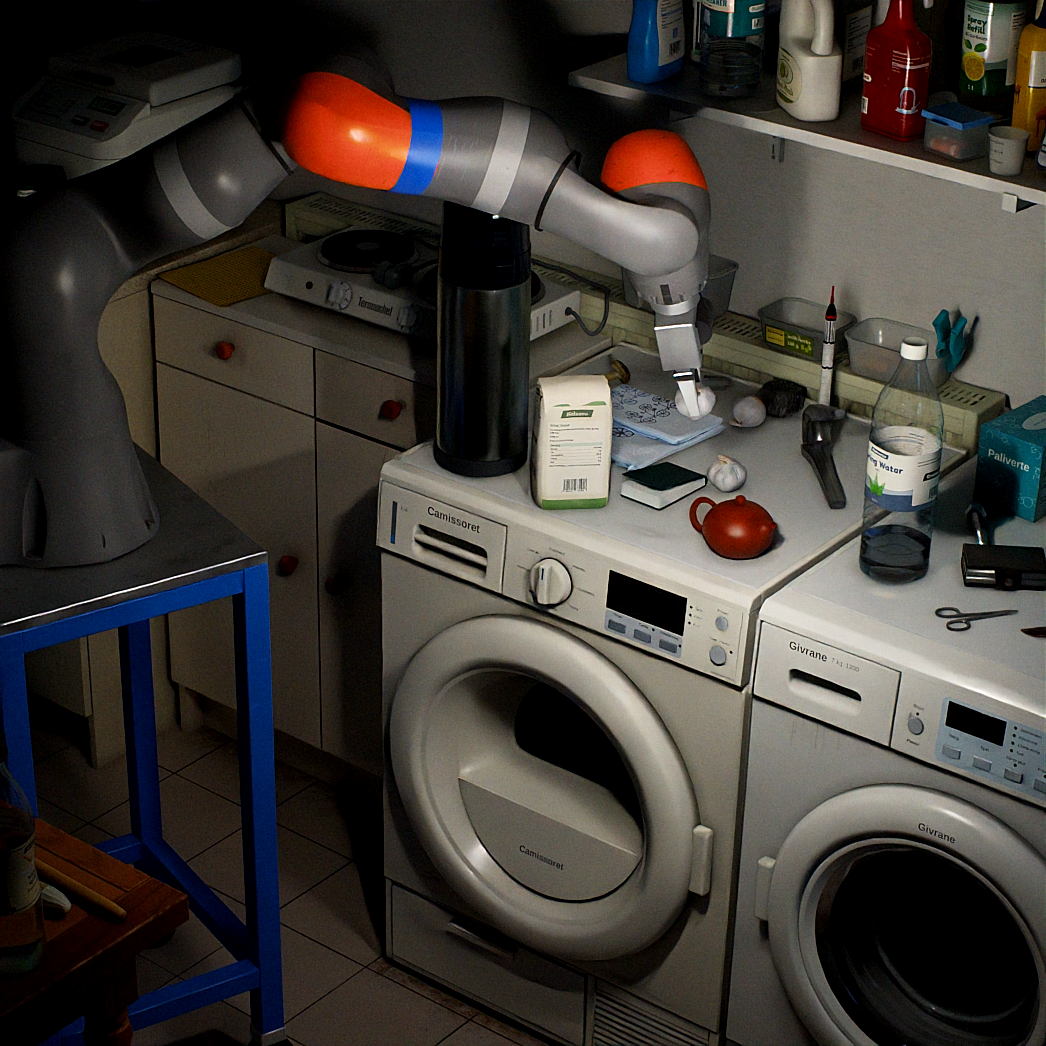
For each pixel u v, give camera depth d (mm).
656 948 3375
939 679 2918
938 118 3116
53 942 2561
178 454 4071
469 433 3316
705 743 3187
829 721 3033
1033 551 3127
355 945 3811
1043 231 3391
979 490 3309
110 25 4409
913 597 3071
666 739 3204
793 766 3108
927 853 2982
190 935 3821
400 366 3678
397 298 3753
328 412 3814
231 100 2942
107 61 3981
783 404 3526
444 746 3480
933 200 3484
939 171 3113
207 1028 3616
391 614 3470
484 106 2890
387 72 2914
